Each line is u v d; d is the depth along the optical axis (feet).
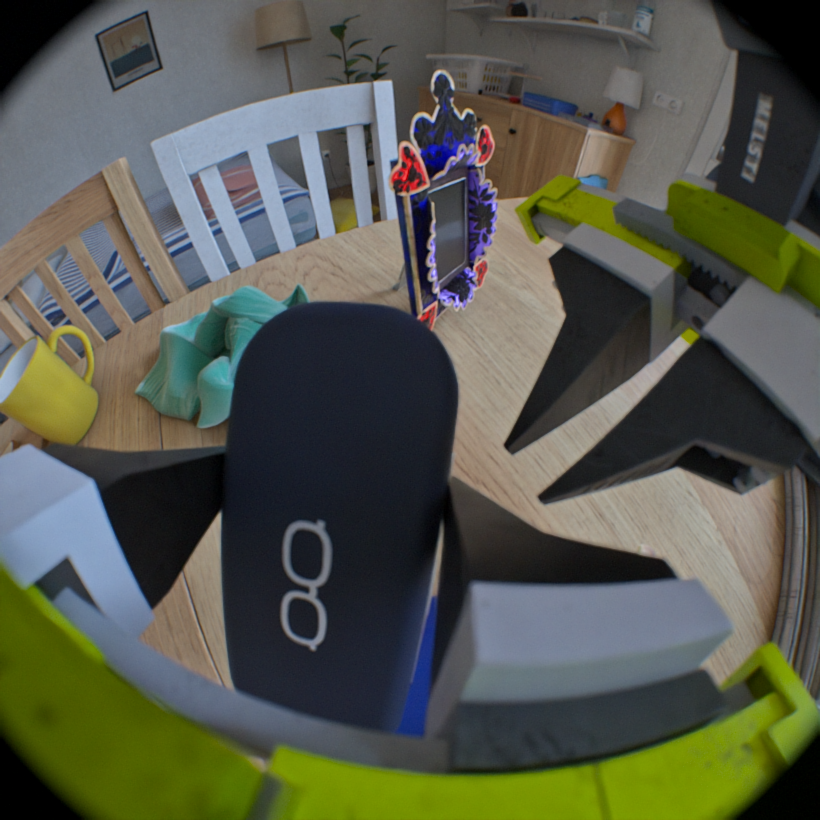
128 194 0.950
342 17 3.117
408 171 0.461
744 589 0.464
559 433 0.706
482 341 0.844
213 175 1.180
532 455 0.680
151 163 3.978
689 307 0.221
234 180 2.983
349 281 0.977
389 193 1.720
